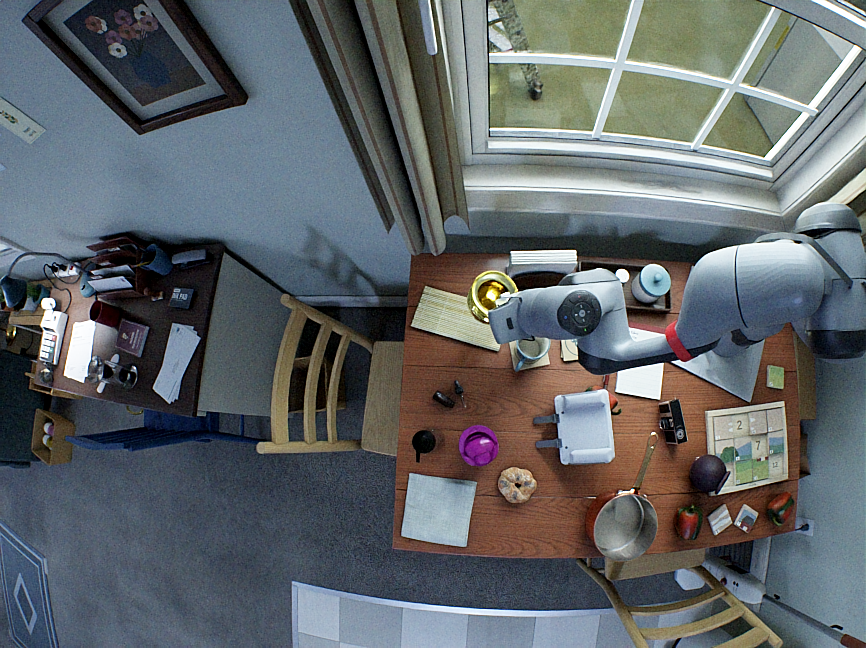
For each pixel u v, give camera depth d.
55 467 1.924
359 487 1.675
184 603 1.619
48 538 1.808
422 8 0.333
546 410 0.942
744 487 0.804
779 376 0.855
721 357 0.897
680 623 1.322
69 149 0.642
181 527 1.724
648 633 0.776
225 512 1.717
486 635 1.446
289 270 1.471
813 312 0.333
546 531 0.872
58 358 1.195
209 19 0.419
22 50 0.330
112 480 1.839
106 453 1.885
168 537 1.718
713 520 0.801
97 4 0.317
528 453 0.923
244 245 1.246
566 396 0.876
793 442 0.814
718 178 0.798
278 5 0.418
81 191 0.828
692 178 0.819
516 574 1.501
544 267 0.907
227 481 1.754
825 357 0.350
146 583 1.665
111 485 1.833
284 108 0.637
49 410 2.036
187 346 1.105
